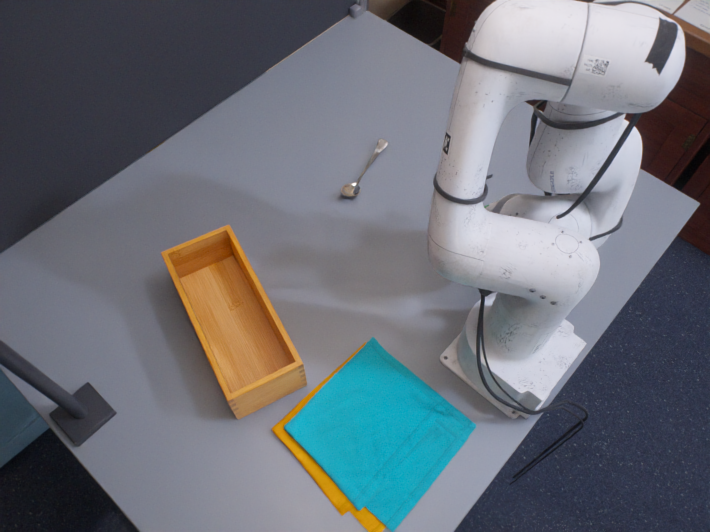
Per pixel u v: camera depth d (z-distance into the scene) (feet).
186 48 2.983
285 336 2.387
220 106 3.401
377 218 3.014
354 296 2.779
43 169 2.765
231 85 3.399
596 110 1.841
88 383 2.497
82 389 2.482
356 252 2.906
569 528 4.973
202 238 2.623
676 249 6.449
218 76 3.275
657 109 5.219
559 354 2.379
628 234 2.992
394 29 3.783
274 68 3.574
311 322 2.705
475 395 2.541
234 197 3.066
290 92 3.471
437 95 3.481
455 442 2.422
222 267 2.803
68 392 2.288
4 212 2.744
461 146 1.673
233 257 2.832
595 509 5.055
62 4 2.364
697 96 4.889
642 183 3.165
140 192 3.071
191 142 3.255
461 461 2.397
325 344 2.650
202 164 3.176
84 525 4.914
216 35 3.084
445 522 2.278
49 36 2.402
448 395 2.539
